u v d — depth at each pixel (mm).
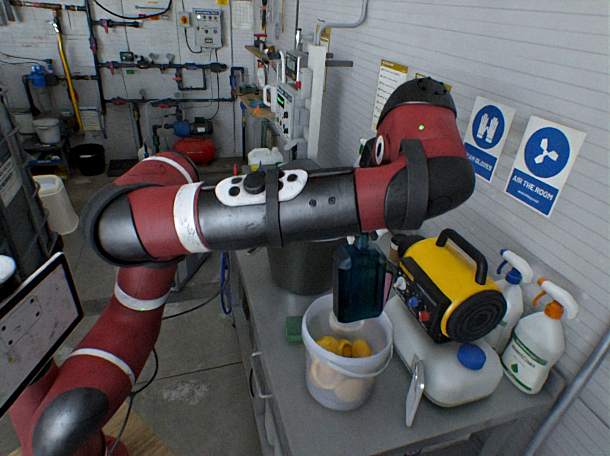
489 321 829
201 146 3891
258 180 420
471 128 1119
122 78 3667
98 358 689
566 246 876
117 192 463
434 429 831
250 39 3862
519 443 1070
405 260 908
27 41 3308
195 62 3782
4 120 2079
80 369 669
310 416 840
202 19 3496
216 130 4191
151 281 716
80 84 3589
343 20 1869
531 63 913
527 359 897
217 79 3917
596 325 828
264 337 1024
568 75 831
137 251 463
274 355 975
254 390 1515
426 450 1158
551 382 914
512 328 1052
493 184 1064
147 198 457
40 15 3245
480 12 1046
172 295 2392
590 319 839
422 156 397
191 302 2353
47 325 650
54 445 629
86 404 641
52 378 659
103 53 3517
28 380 619
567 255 875
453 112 473
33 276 608
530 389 910
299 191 410
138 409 1741
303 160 1769
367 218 411
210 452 1598
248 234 430
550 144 885
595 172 797
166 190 462
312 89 1687
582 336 861
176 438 1639
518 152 972
